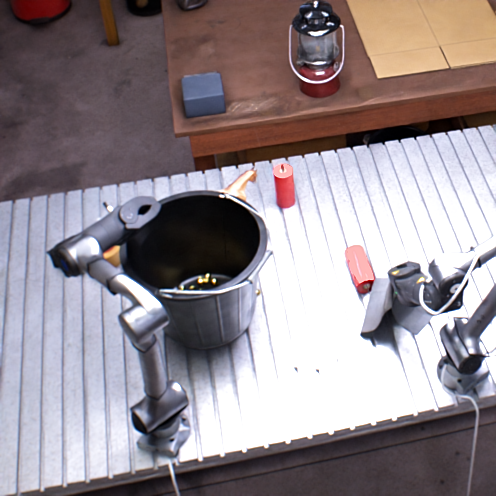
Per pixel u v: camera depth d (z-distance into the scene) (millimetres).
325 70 2899
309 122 2903
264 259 2096
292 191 2565
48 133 4083
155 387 1877
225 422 2066
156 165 3945
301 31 2788
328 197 2626
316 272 2415
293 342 2241
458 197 2641
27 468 1957
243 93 2945
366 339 2255
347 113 2920
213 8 3310
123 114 4196
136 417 1931
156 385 1873
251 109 2886
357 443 2968
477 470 2903
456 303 1945
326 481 2861
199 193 2254
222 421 2068
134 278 2044
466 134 2848
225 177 2677
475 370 2088
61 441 2012
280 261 2440
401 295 2107
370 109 2935
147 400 1929
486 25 3254
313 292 2363
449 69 3067
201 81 2867
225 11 3297
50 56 4519
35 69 4436
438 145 2806
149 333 1712
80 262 1816
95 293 2337
